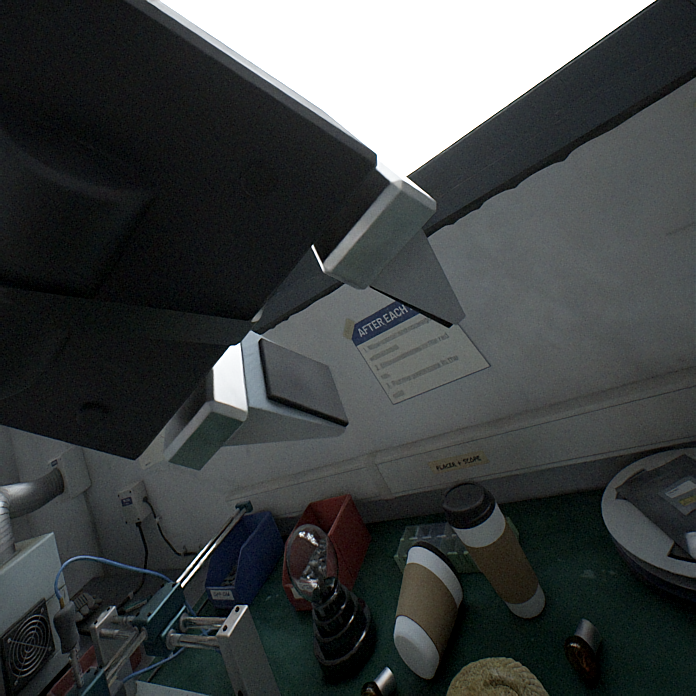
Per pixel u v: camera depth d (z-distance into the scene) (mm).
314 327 786
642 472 449
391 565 571
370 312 709
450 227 623
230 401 85
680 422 437
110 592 1136
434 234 638
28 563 925
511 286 569
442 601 429
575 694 325
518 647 381
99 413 75
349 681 445
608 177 500
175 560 1067
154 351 72
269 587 682
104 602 1097
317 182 61
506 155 575
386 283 77
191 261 65
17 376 60
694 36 454
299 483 770
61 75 51
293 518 816
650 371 474
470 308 603
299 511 770
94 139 55
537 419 523
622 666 324
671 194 464
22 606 878
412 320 659
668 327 465
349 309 737
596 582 395
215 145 57
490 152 629
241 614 451
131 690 600
